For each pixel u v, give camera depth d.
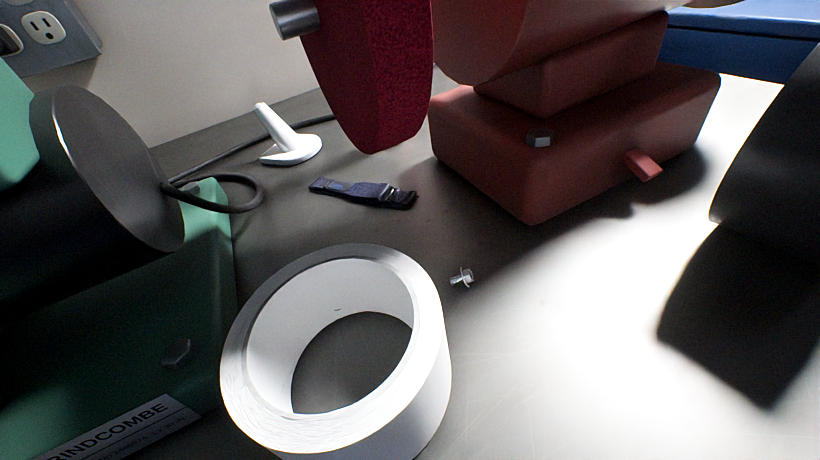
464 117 0.250
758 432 0.130
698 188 0.229
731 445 0.129
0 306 0.160
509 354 0.172
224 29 0.488
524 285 0.200
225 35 0.492
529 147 0.201
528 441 0.143
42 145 0.141
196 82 0.510
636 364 0.157
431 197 0.282
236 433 0.171
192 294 0.210
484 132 0.231
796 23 0.316
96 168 0.158
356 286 0.191
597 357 0.162
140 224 0.174
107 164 0.169
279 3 0.156
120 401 0.164
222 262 0.241
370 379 0.177
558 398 0.153
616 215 0.226
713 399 0.141
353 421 0.116
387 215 0.277
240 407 0.128
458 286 0.210
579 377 0.157
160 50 0.472
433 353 0.128
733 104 0.291
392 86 0.130
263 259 0.268
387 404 0.118
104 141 0.176
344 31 0.135
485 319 0.189
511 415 0.152
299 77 0.564
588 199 0.242
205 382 0.167
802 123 0.133
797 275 0.172
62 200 0.144
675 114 0.219
